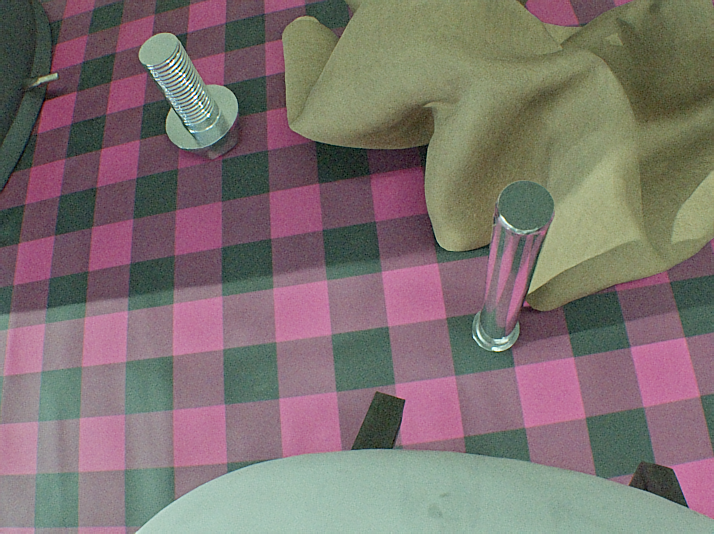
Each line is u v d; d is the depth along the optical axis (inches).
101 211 9.30
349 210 8.49
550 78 5.49
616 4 9.11
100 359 8.31
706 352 6.87
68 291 8.85
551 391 7.08
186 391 7.90
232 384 7.83
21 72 9.81
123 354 8.28
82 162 9.78
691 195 6.29
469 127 5.75
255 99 9.57
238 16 10.42
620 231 5.83
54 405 8.17
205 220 8.86
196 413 7.76
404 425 7.25
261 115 9.41
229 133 8.72
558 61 5.54
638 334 7.13
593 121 5.89
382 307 7.87
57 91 10.61
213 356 8.03
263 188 8.88
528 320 7.46
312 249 8.36
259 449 7.45
